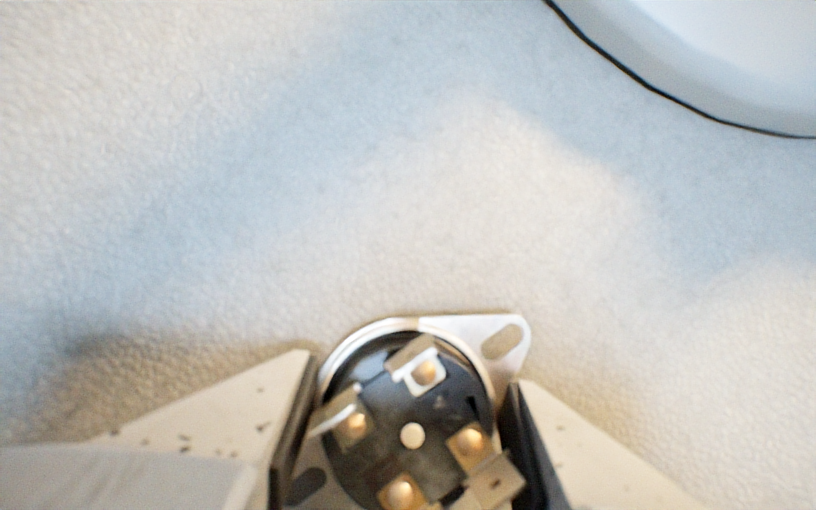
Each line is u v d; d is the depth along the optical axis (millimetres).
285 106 101
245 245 100
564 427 81
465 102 106
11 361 95
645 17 95
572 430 81
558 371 107
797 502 113
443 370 85
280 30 101
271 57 101
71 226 96
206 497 53
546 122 108
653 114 111
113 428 97
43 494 52
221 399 74
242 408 73
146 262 98
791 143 114
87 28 97
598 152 109
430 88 105
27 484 53
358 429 83
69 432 96
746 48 96
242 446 65
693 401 111
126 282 97
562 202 108
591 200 109
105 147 97
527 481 76
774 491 112
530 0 108
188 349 98
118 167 97
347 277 102
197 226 99
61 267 96
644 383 109
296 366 87
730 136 113
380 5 104
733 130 113
